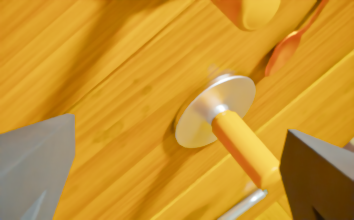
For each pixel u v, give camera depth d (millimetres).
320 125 521
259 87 400
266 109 431
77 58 273
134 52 294
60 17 248
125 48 287
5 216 70
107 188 380
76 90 289
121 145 351
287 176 103
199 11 300
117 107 320
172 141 384
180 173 426
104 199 389
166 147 386
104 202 392
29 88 269
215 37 325
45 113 288
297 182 98
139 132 352
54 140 89
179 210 476
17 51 248
